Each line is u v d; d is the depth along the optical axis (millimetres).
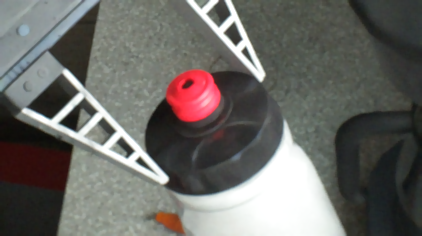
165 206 959
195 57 1076
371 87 1016
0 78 514
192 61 1073
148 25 1117
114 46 1104
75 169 1003
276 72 1047
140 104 1045
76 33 1997
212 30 545
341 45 1058
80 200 977
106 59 1093
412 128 773
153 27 1114
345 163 807
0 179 1891
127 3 1144
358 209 926
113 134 523
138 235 942
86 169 1001
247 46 548
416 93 668
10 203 1726
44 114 2170
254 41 1079
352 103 1006
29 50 521
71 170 1002
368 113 782
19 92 509
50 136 2207
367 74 1028
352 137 785
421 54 614
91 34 1995
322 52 1055
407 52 619
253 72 546
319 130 991
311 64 1047
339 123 993
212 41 555
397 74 672
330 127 991
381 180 895
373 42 681
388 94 1007
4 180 1888
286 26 1087
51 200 1717
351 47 1054
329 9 1094
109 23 1128
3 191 1744
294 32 1079
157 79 1064
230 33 559
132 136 1019
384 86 1015
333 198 938
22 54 510
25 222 1696
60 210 1701
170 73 1067
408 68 651
